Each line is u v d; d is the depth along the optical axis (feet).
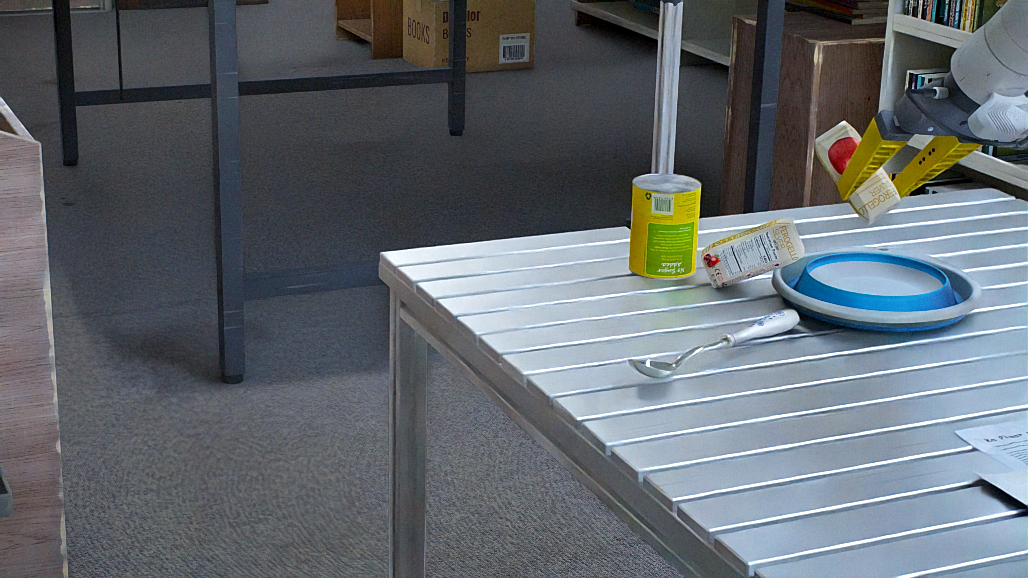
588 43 23.676
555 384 5.329
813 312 5.925
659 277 6.318
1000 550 4.356
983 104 5.400
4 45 22.462
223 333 11.584
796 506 4.562
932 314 5.779
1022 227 7.085
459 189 16.497
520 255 6.555
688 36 22.322
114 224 15.131
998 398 5.316
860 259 6.324
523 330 5.777
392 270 6.435
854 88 12.867
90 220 15.225
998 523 4.500
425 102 19.987
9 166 7.430
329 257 14.405
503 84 21.027
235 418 11.170
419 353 6.599
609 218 15.703
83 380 11.716
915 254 6.393
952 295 6.039
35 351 7.725
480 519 9.887
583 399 5.221
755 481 4.702
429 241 14.900
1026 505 4.606
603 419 5.080
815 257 6.371
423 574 6.910
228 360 11.653
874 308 5.865
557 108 19.870
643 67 22.220
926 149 5.966
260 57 22.186
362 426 11.099
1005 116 5.390
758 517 4.495
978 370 5.537
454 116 18.414
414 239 14.943
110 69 21.242
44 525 7.993
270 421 11.138
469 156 17.692
